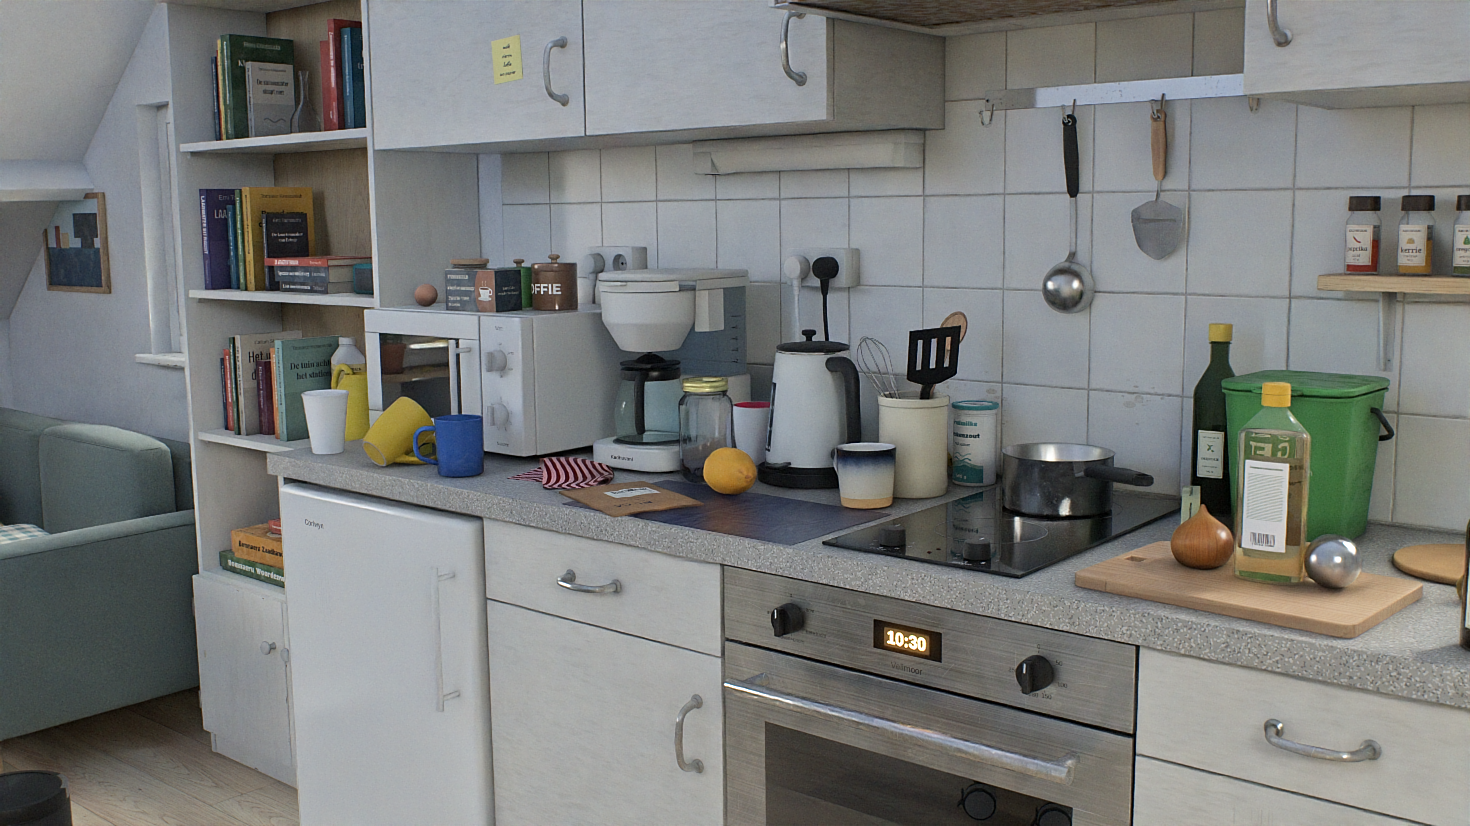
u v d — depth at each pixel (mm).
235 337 3307
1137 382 2097
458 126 2542
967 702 1682
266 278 3229
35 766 3427
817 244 2450
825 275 2360
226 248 3358
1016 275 2207
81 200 4193
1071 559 1728
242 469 3508
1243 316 1982
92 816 3135
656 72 2218
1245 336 1984
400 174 2863
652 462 2321
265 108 3225
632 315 2308
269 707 3276
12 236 4311
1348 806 1402
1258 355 1975
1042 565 1680
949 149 2259
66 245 4290
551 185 2867
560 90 2362
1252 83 1622
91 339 4276
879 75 2108
